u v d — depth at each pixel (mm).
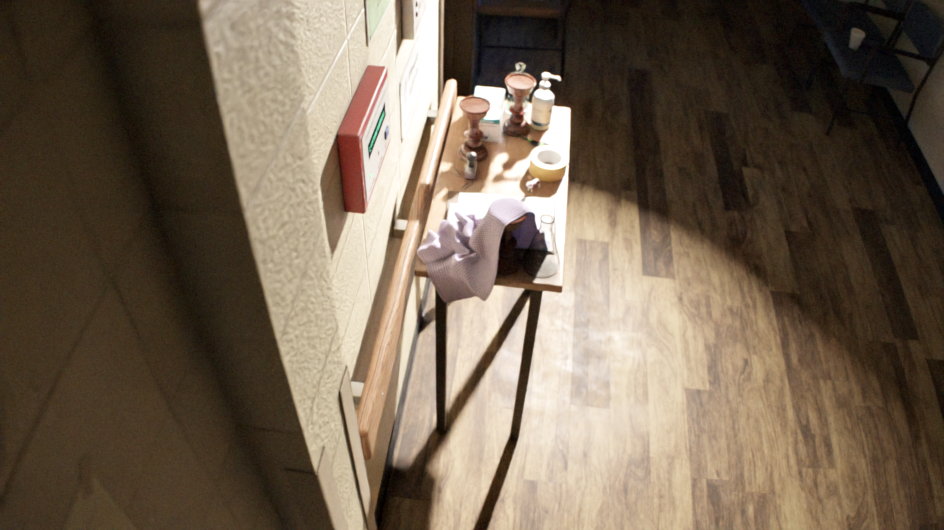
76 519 557
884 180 3776
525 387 2325
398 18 1766
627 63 4470
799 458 2537
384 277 2016
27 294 480
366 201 1460
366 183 1431
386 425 2335
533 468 2502
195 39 532
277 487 1102
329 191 1333
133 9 515
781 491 2441
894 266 3284
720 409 2692
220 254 713
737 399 2725
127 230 627
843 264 3277
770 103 4249
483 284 1881
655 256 3263
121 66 557
